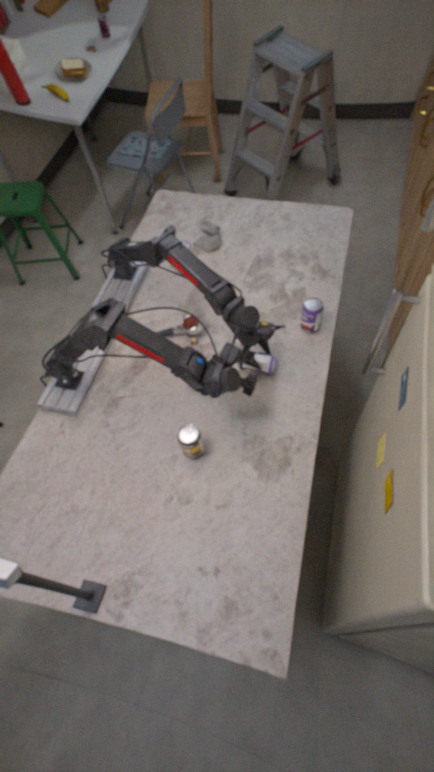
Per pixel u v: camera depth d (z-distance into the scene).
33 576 0.742
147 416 1.259
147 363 1.365
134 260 1.345
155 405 1.278
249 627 0.957
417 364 0.881
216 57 3.418
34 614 1.730
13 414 2.231
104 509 1.118
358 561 1.114
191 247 1.651
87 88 2.453
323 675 1.566
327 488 1.913
